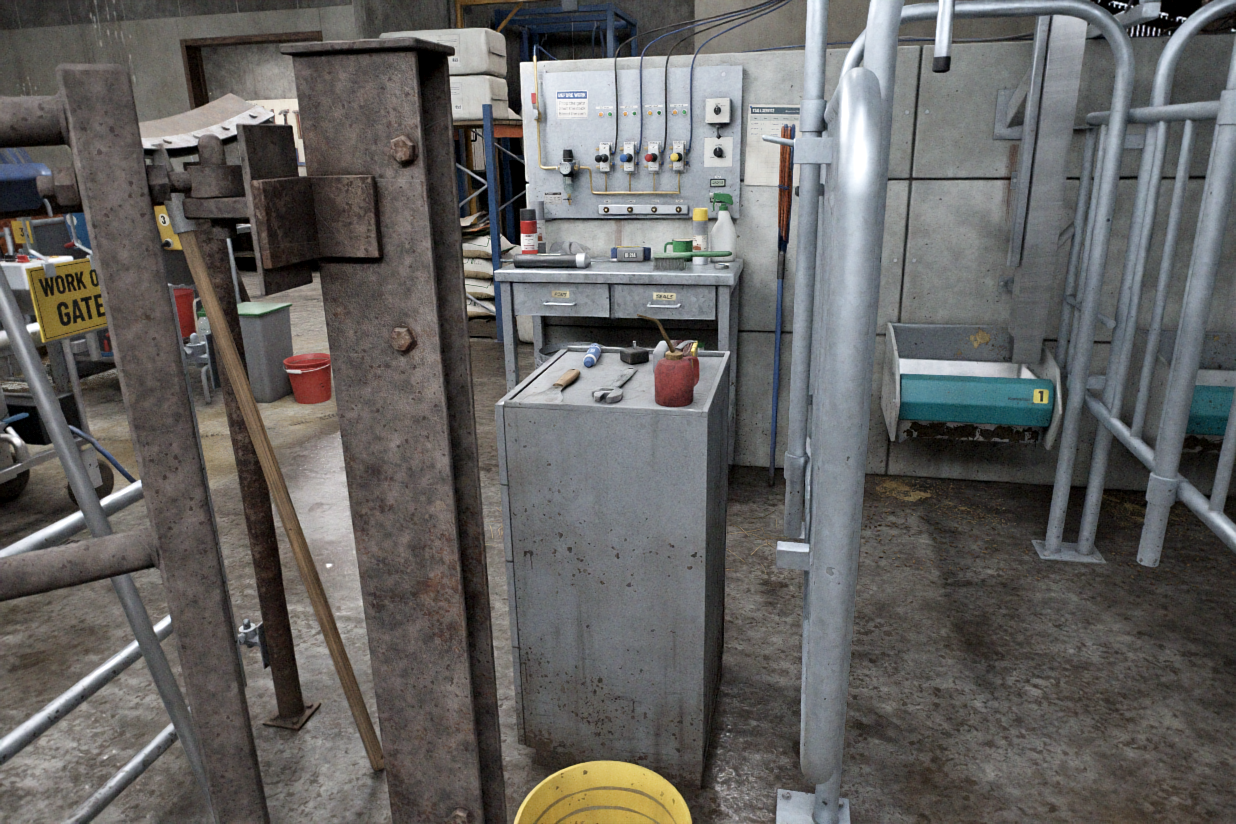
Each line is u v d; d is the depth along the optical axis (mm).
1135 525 2913
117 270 572
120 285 575
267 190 571
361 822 1694
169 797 1767
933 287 3125
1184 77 2744
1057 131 2600
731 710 2010
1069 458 2617
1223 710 1965
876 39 1208
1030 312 2781
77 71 532
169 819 1708
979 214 3012
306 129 617
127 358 589
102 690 2126
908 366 3189
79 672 2202
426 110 648
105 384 4982
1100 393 3108
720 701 2043
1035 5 2268
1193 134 1976
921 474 3357
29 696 2106
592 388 1693
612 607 1667
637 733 1749
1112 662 2157
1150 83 2771
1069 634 2284
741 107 3064
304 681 2150
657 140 3167
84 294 1373
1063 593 2490
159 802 1753
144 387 599
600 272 2965
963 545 2799
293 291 8152
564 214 3336
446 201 667
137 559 632
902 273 3154
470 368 711
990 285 3078
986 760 1827
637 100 3138
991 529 2908
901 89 2949
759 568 2677
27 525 3090
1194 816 1660
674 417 1513
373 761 1815
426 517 699
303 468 3598
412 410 671
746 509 3109
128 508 3224
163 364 601
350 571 2710
